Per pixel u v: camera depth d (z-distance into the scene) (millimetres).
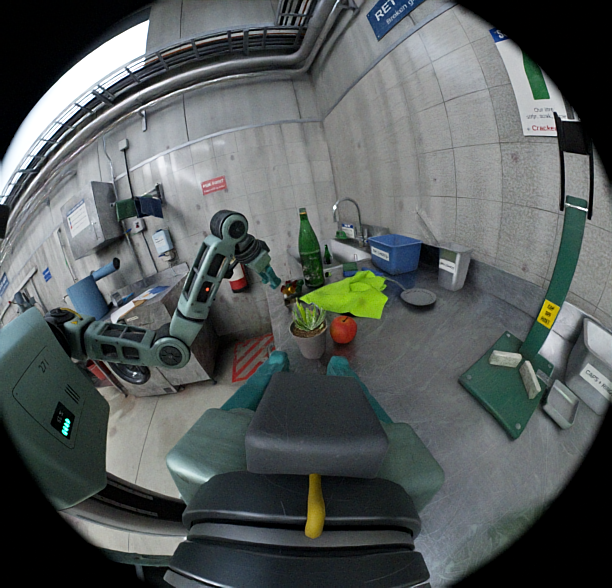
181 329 329
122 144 760
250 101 978
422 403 241
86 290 791
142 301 974
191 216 1295
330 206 1561
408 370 311
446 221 586
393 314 480
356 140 928
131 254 1238
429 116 410
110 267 1019
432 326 398
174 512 229
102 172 811
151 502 195
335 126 1061
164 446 817
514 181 246
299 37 589
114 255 1174
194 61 589
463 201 470
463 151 371
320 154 1332
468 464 119
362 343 411
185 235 1344
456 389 236
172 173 1088
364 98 655
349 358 379
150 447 783
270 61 729
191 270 344
